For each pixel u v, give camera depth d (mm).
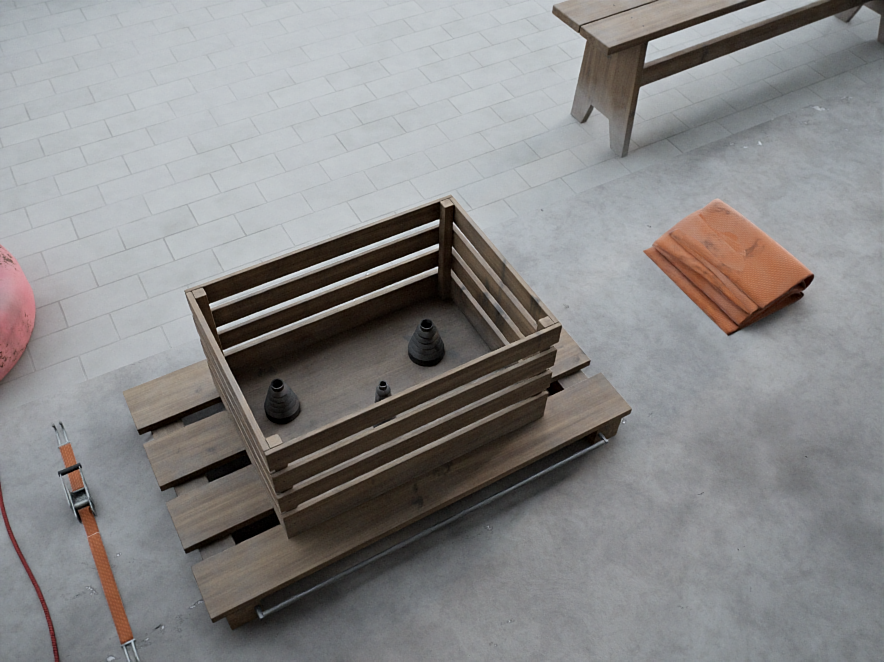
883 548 1778
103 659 1594
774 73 2957
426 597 1687
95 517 1784
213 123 2698
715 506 1834
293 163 2577
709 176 2565
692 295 2232
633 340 2135
